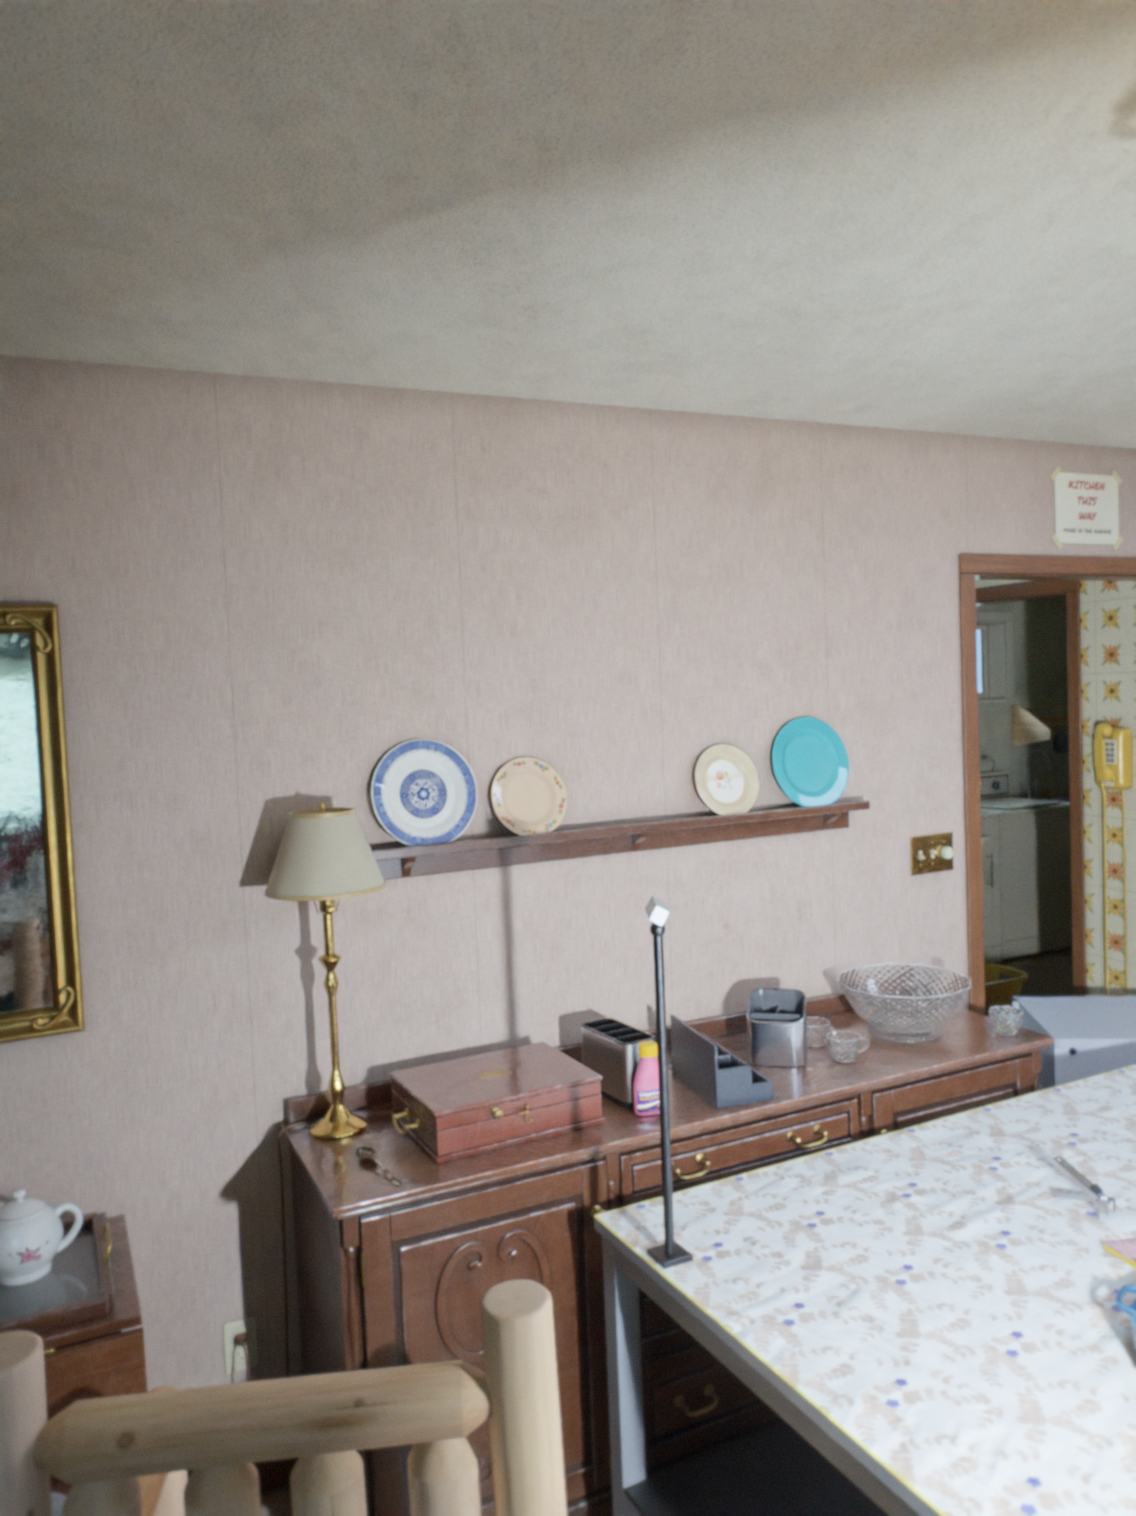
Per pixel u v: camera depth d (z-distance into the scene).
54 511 2.241
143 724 2.324
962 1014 3.026
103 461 2.277
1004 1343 1.668
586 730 2.769
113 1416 1.094
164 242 1.694
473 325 2.132
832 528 3.078
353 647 2.511
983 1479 1.388
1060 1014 3.656
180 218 1.613
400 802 2.544
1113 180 1.614
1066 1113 2.525
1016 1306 1.764
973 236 1.799
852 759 3.131
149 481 2.316
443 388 2.560
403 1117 2.383
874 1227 2.036
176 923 2.364
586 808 2.775
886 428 3.150
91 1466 1.075
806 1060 2.684
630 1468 2.110
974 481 3.298
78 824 2.276
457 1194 2.154
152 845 2.339
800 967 3.074
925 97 1.361
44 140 1.378
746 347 2.343
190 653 2.361
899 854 3.215
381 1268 2.081
